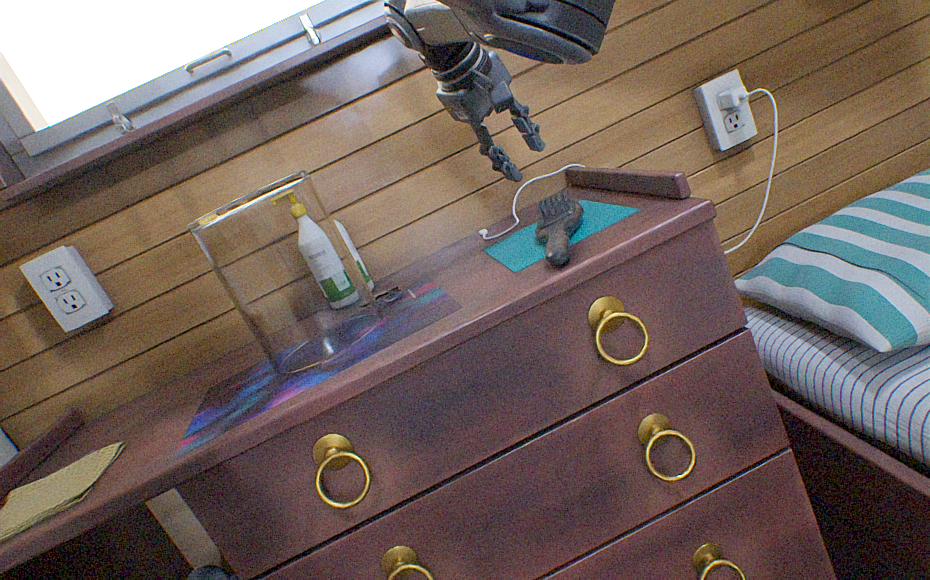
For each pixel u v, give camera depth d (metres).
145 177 0.958
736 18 1.060
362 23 0.952
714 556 0.761
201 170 0.969
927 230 0.851
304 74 0.963
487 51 0.738
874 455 0.767
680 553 0.761
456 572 0.714
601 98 1.049
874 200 0.983
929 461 0.713
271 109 0.966
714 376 0.712
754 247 1.161
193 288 1.008
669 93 1.067
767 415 0.737
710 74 1.071
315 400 0.626
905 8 1.104
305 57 0.897
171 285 1.001
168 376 1.033
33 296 0.970
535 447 0.694
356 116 0.990
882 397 0.771
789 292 0.944
